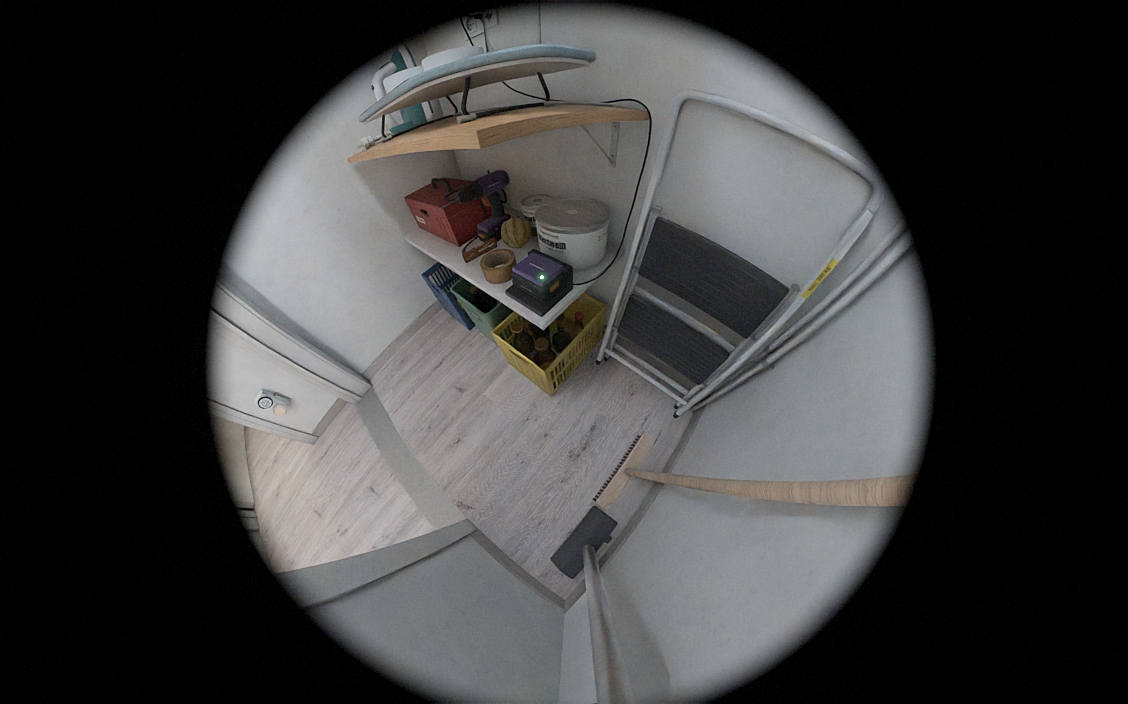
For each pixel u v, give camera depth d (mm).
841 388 218
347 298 688
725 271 414
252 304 341
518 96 384
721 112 224
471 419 869
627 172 438
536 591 537
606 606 259
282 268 408
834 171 169
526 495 739
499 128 160
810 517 162
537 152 519
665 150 322
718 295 460
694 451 655
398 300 912
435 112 502
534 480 765
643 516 651
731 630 136
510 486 753
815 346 327
